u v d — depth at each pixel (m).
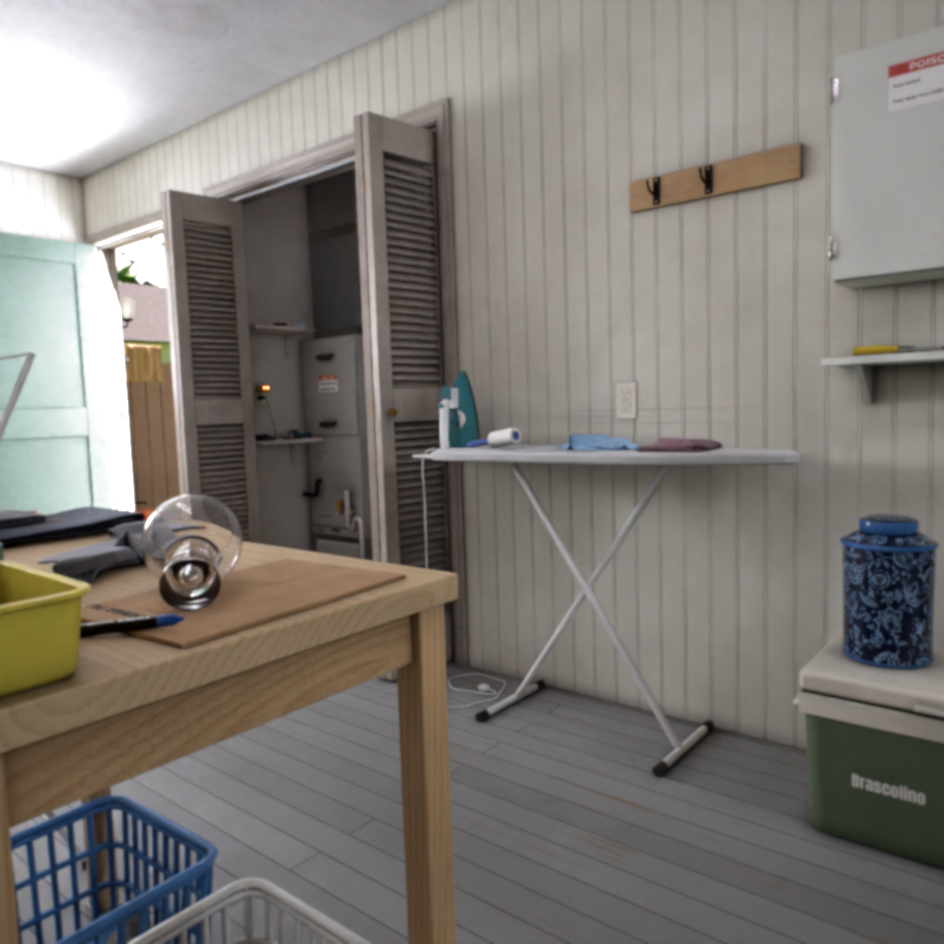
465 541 2.867
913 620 1.680
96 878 1.478
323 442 4.267
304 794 1.977
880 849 1.650
